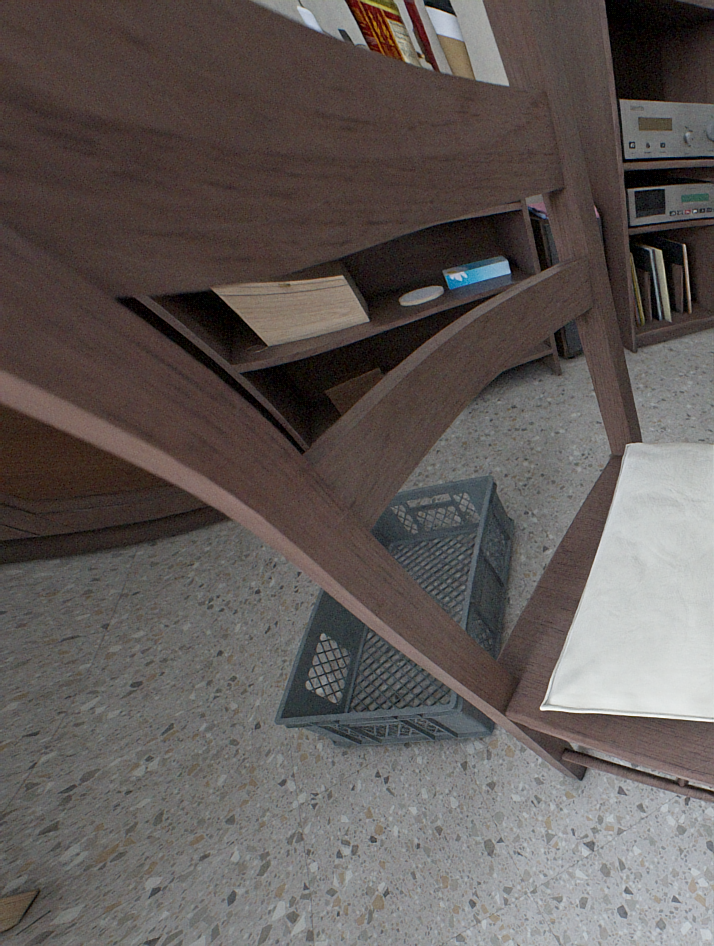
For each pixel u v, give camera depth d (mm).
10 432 840
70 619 889
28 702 775
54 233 108
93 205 113
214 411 124
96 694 782
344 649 867
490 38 1018
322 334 1002
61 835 645
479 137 212
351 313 1008
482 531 848
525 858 661
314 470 160
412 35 963
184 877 603
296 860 617
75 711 762
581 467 1216
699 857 677
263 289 891
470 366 263
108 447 123
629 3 951
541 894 630
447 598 954
